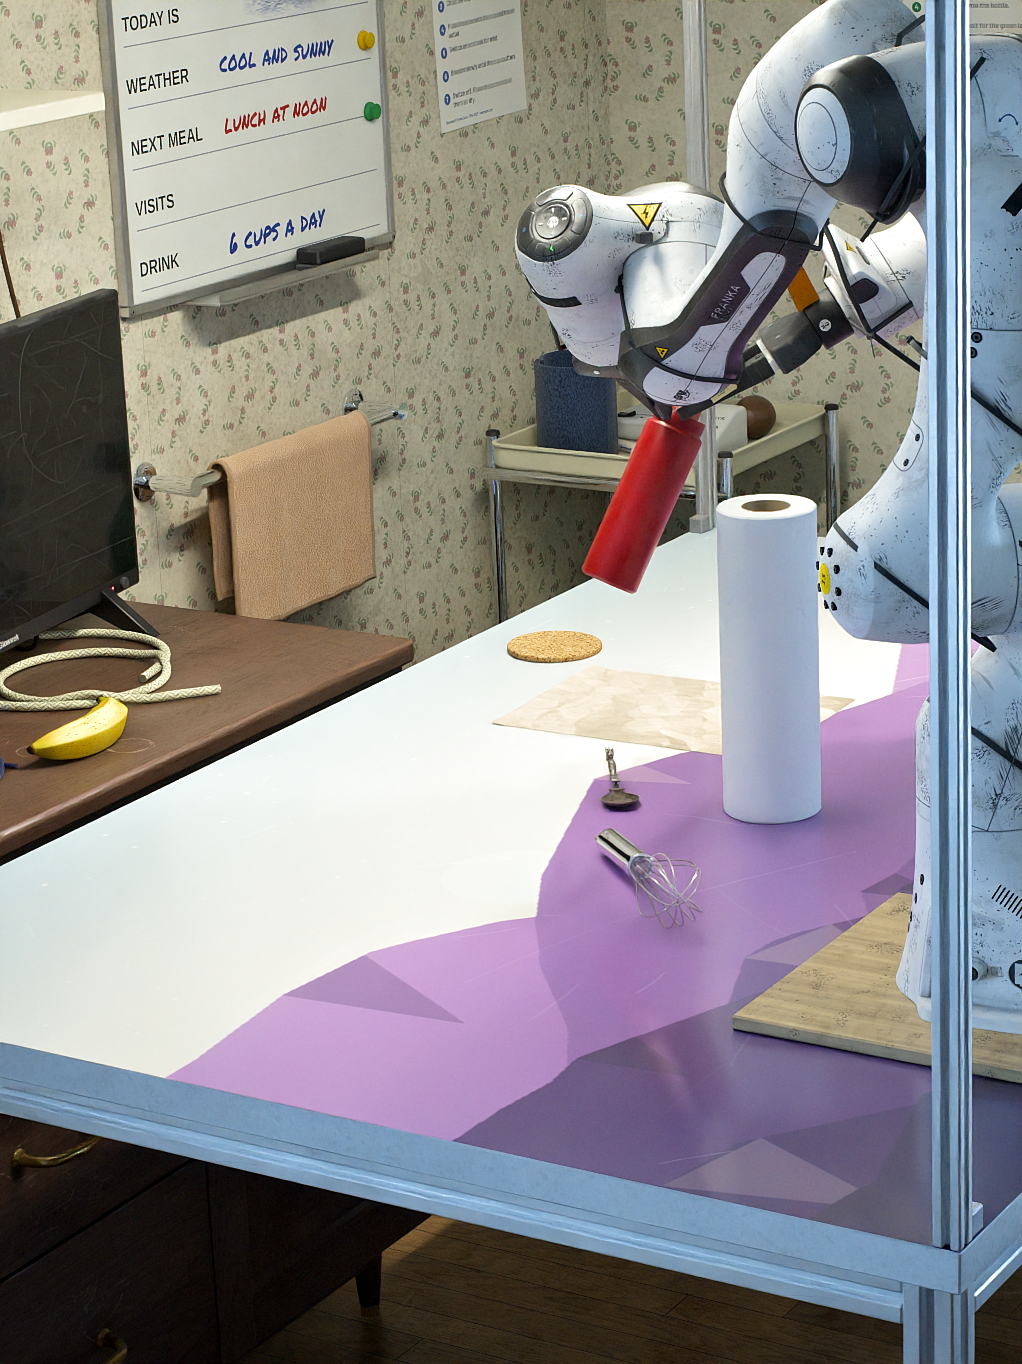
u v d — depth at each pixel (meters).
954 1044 2.131
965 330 2.009
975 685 2.495
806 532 2.920
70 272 3.813
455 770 3.166
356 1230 3.706
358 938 2.756
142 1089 2.513
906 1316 2.218
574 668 3.471
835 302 3.032
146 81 3.874
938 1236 2.176
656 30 4.720
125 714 3.337
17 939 2.787
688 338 2.678
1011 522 2.438
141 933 2.788
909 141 2.349
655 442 3.057
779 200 2.562
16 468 3.518
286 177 4.129
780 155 2.537
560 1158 2.334
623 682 3.413
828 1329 3.780
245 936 2.772
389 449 4.414
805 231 2.575
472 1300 3.883
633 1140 2.358
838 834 2.950
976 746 2.472
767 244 2.580
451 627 4.596
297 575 4.128
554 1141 2.361
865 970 2.611
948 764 2.080
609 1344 3.768
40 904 2.865
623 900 2.815
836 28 2.454
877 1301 2.228
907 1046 2.466
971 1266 2.190
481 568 4.644
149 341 3.952
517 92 4.575
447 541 4.561
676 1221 2.284
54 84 3.751
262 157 4.082
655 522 3.065
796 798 2.979
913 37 2.462
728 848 2.927
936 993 2.128
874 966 2.619
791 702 2.952
